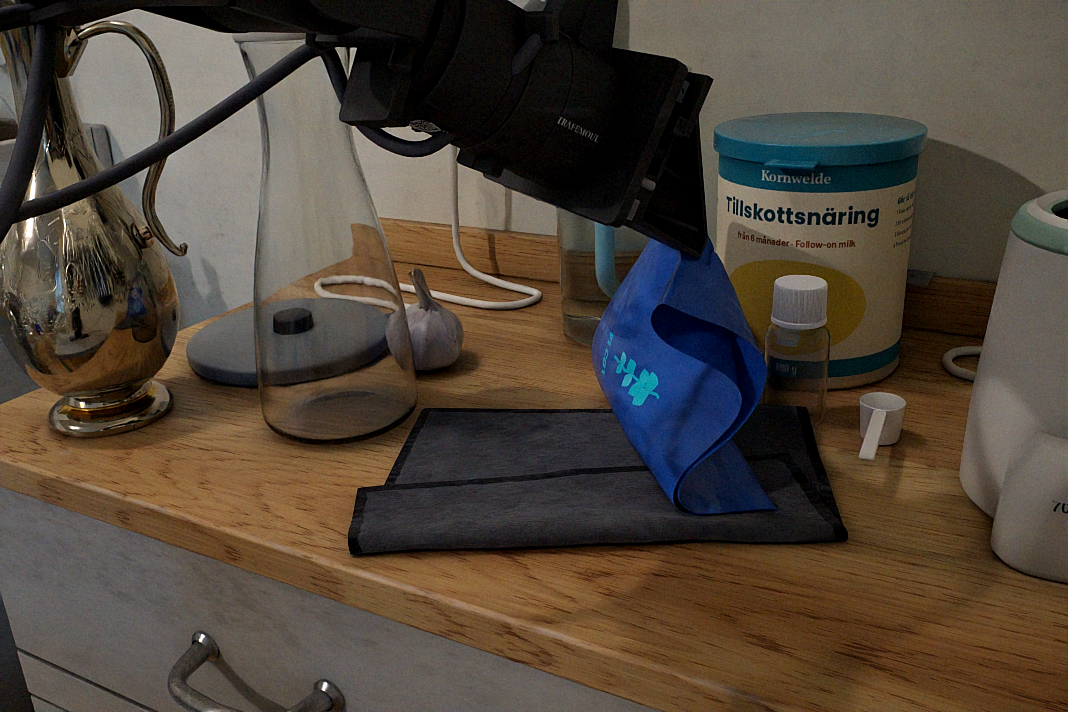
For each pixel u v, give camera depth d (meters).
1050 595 0.453
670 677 0.418
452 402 0.677
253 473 0.594
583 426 0.628
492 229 0.938
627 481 0.558
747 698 0.402
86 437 0.649
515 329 0.803
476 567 0.493
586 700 0.466
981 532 0.503
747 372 0.528
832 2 0.729
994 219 0.725
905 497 0.537
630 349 0.590
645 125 0.424
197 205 1.133
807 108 0.763
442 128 0.404
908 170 0.633
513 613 0.458
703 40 0.785
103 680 0.691
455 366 0.736
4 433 0.661
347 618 0.534
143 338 0.632
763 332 0.668
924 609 0.448
